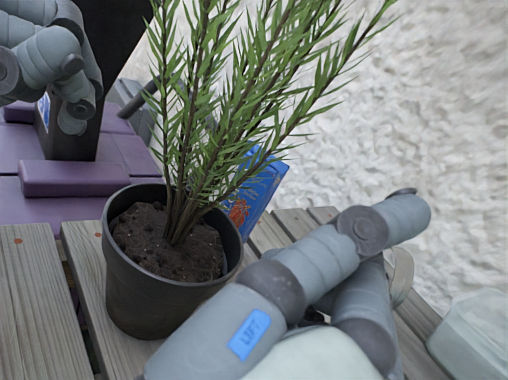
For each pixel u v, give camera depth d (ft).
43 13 0.524
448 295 1.416
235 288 0.334
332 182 1.805
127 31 1.348
